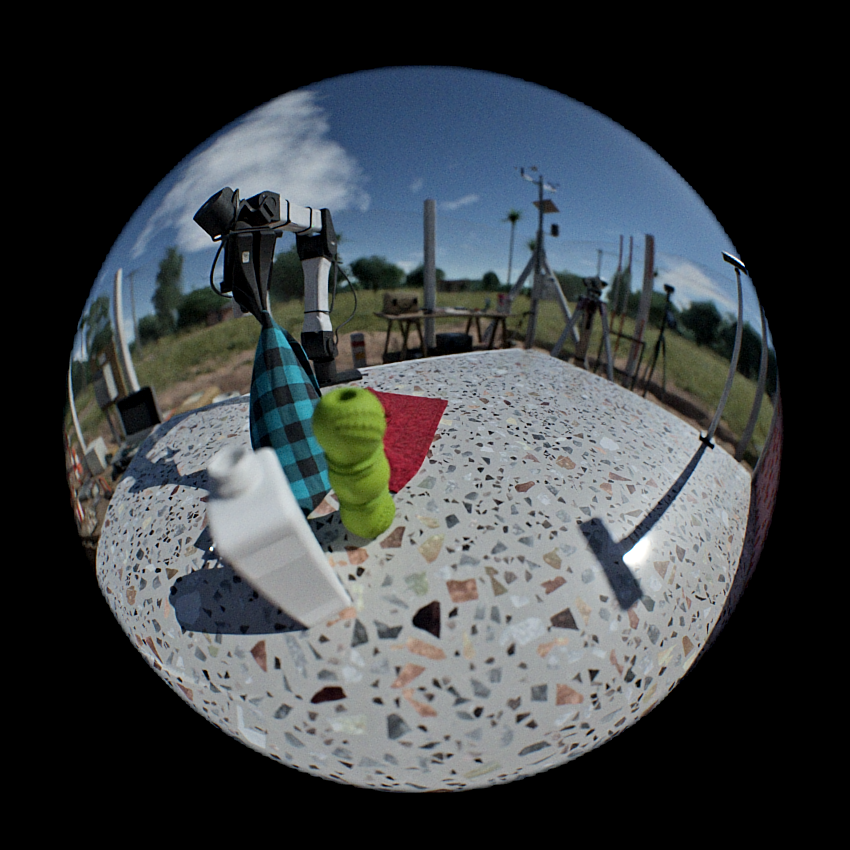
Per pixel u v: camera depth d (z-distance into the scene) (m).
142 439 0.758
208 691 0.069
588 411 0.518
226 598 0.171
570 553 0.230
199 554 0.205
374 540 0.257
